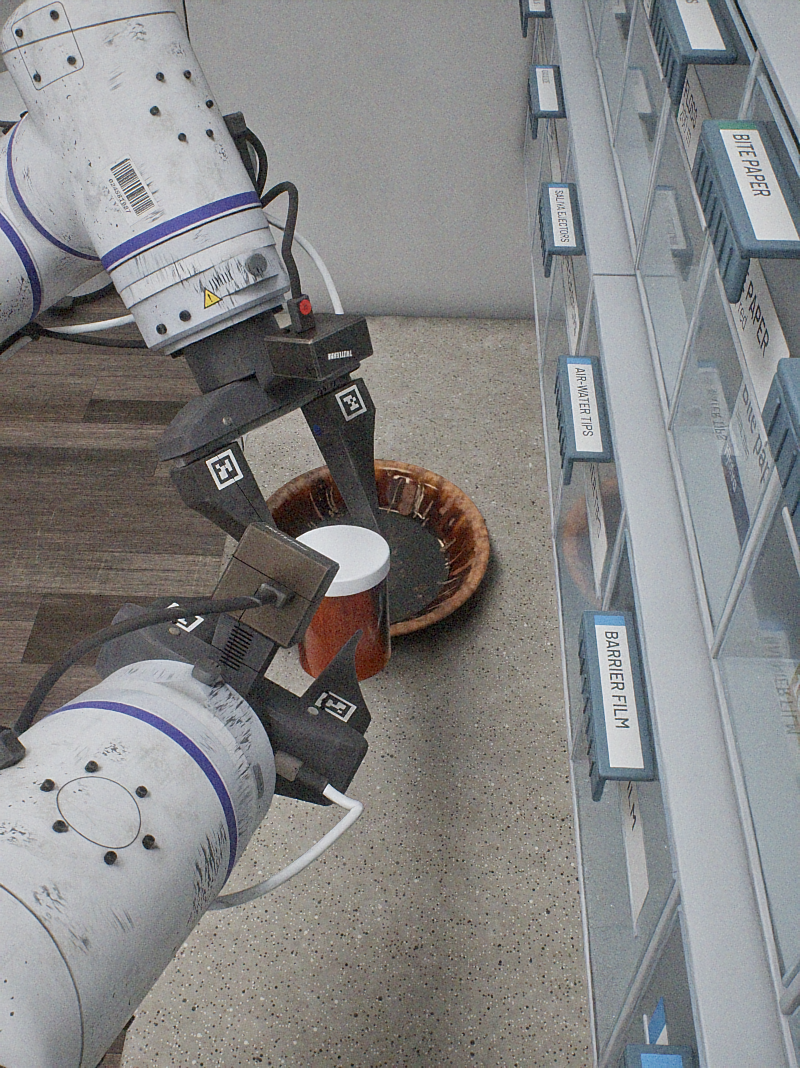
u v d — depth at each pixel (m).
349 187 1.303
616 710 0.481
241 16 1.163
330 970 0.843
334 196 1.313
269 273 0.625
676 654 0.479
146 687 0.442
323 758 0.519
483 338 1.394
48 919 0.322
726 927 0.395
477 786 0.953
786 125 0.400
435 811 0.937
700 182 0.415
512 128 1.242
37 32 0.579
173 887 0.376
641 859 0.482
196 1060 0.798
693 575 0.504
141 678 0.453
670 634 0.486
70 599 2.279
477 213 1.322
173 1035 0.810
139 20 0.586
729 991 0.379
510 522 1.172
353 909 0.877
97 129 0.588
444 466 1.231
